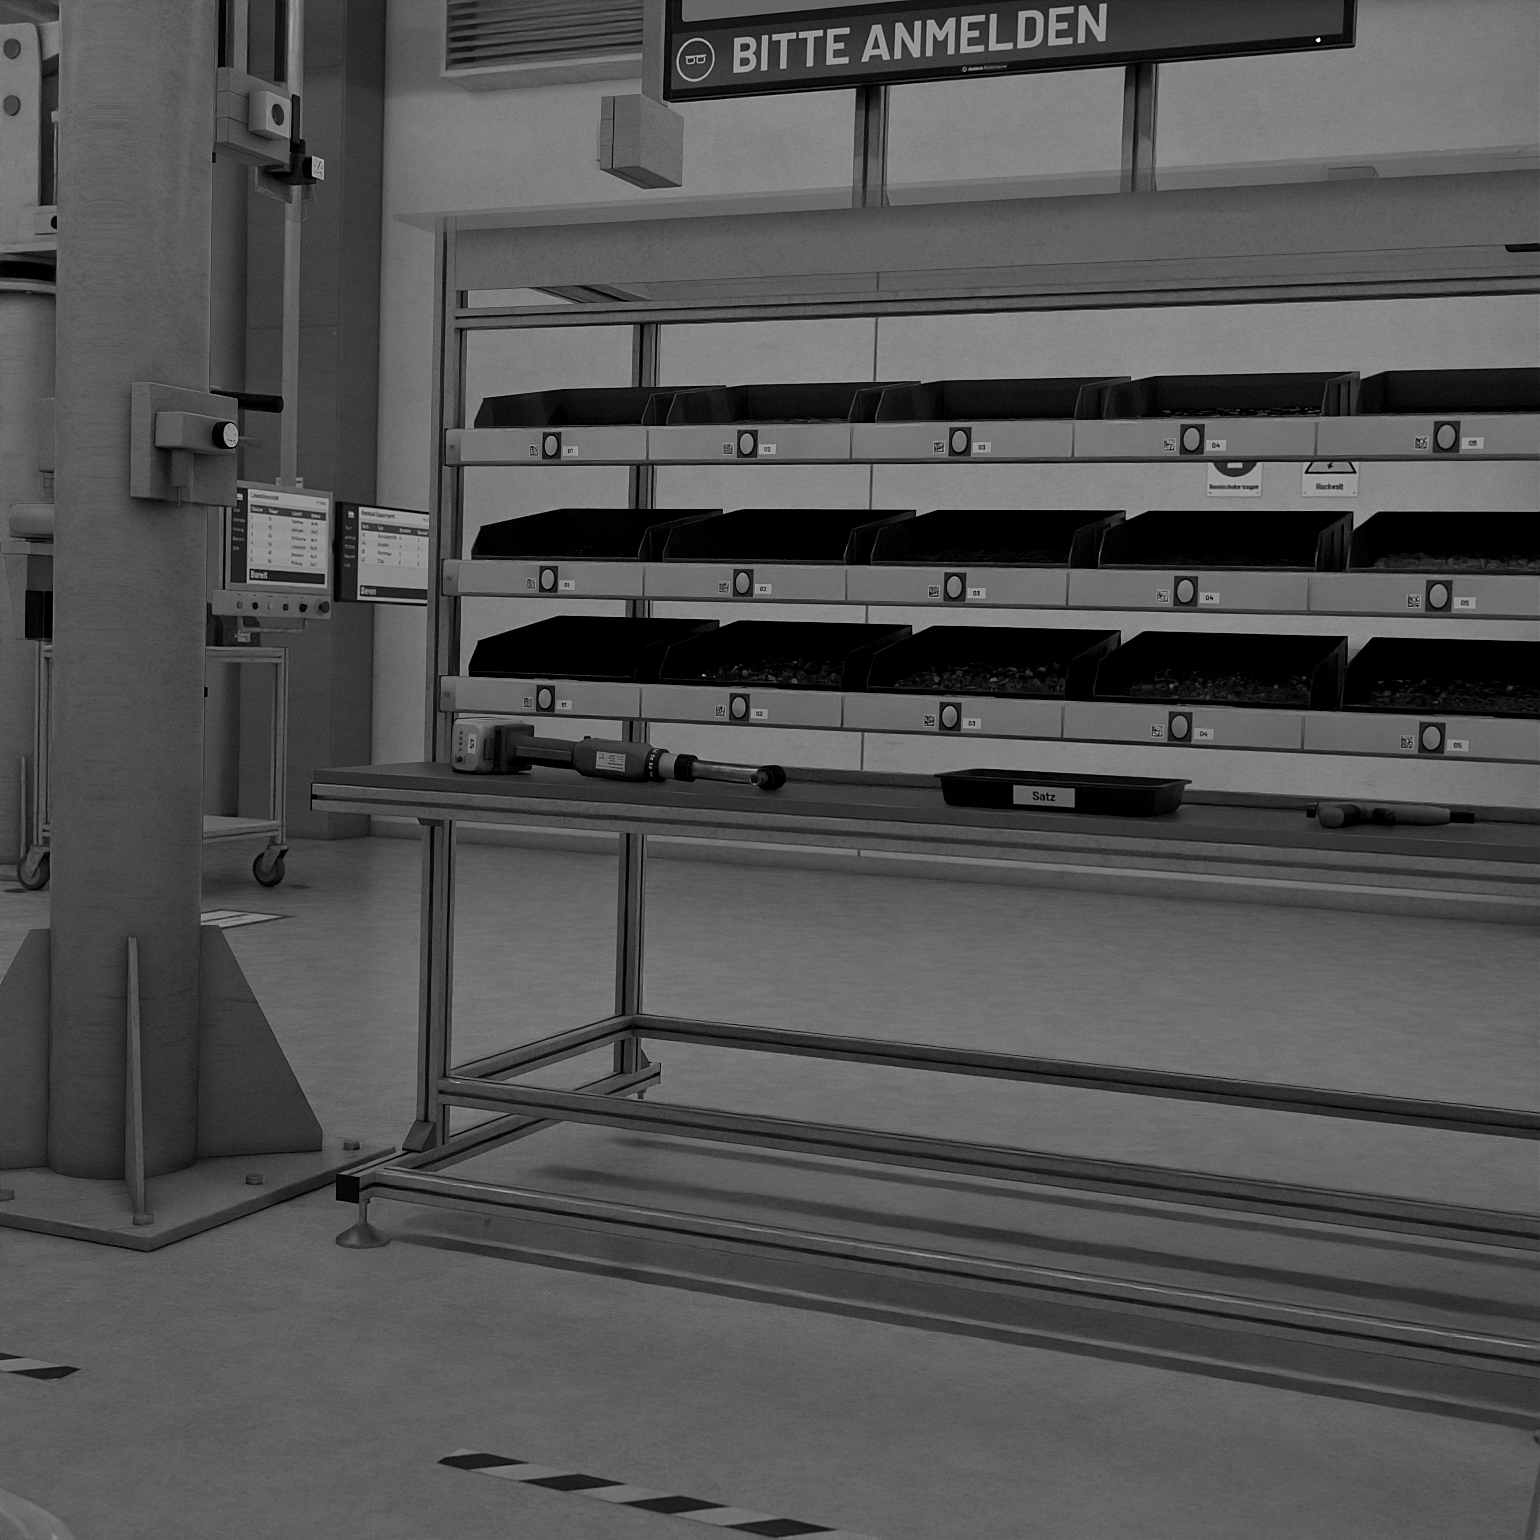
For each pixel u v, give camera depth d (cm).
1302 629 783.4
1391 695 294.8
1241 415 294.2
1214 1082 352.6
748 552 329.3
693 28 311.7
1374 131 766.0
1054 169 813.7
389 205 933.8
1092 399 299.3
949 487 835.8
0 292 764.9
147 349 335.6
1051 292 289.6
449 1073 337.5
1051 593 288.5
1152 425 282.0
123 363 334.7
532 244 321.5
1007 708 291.7
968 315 829.8
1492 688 292.8
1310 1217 280.7
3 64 765.3
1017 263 291.4
